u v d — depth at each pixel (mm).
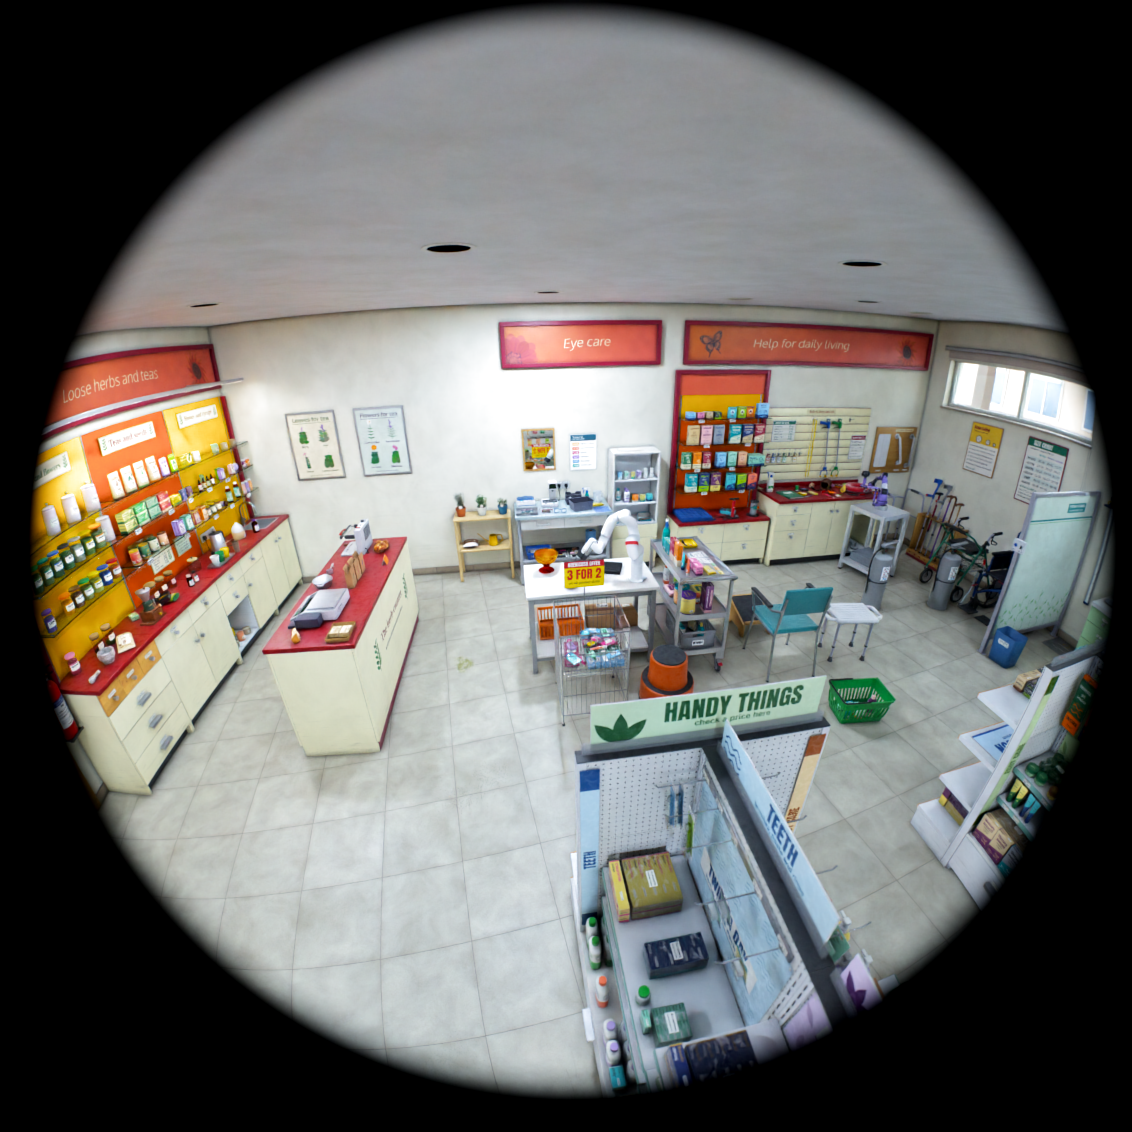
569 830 2695
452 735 3399
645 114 763
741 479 5606
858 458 5969
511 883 2398
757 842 1194
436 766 3137
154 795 2749
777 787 1673
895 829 2548
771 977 1054
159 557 3623
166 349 3698
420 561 5749
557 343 4961
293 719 3045
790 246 1887
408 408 5034
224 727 3402
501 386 5077
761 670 4005
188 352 4068
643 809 1611
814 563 5896
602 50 550
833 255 2012
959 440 5336
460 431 5206
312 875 2385
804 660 4107
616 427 5422
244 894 2230
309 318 4535
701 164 1009
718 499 5935
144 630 3022
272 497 5192
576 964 2017
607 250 2092
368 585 3594
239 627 4475
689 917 1524
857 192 1108
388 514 5464
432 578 5715
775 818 1134
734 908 1295
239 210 1097
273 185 966
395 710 3637
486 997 1876
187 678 3329
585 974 1764
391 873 2430
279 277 2224
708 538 5662
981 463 5041
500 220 1513
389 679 3594
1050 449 4128
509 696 3778
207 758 3105
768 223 1527
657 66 592
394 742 3332
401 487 5361
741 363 5268
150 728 2845
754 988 1146
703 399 5405
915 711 3437
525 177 1101
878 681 3471
